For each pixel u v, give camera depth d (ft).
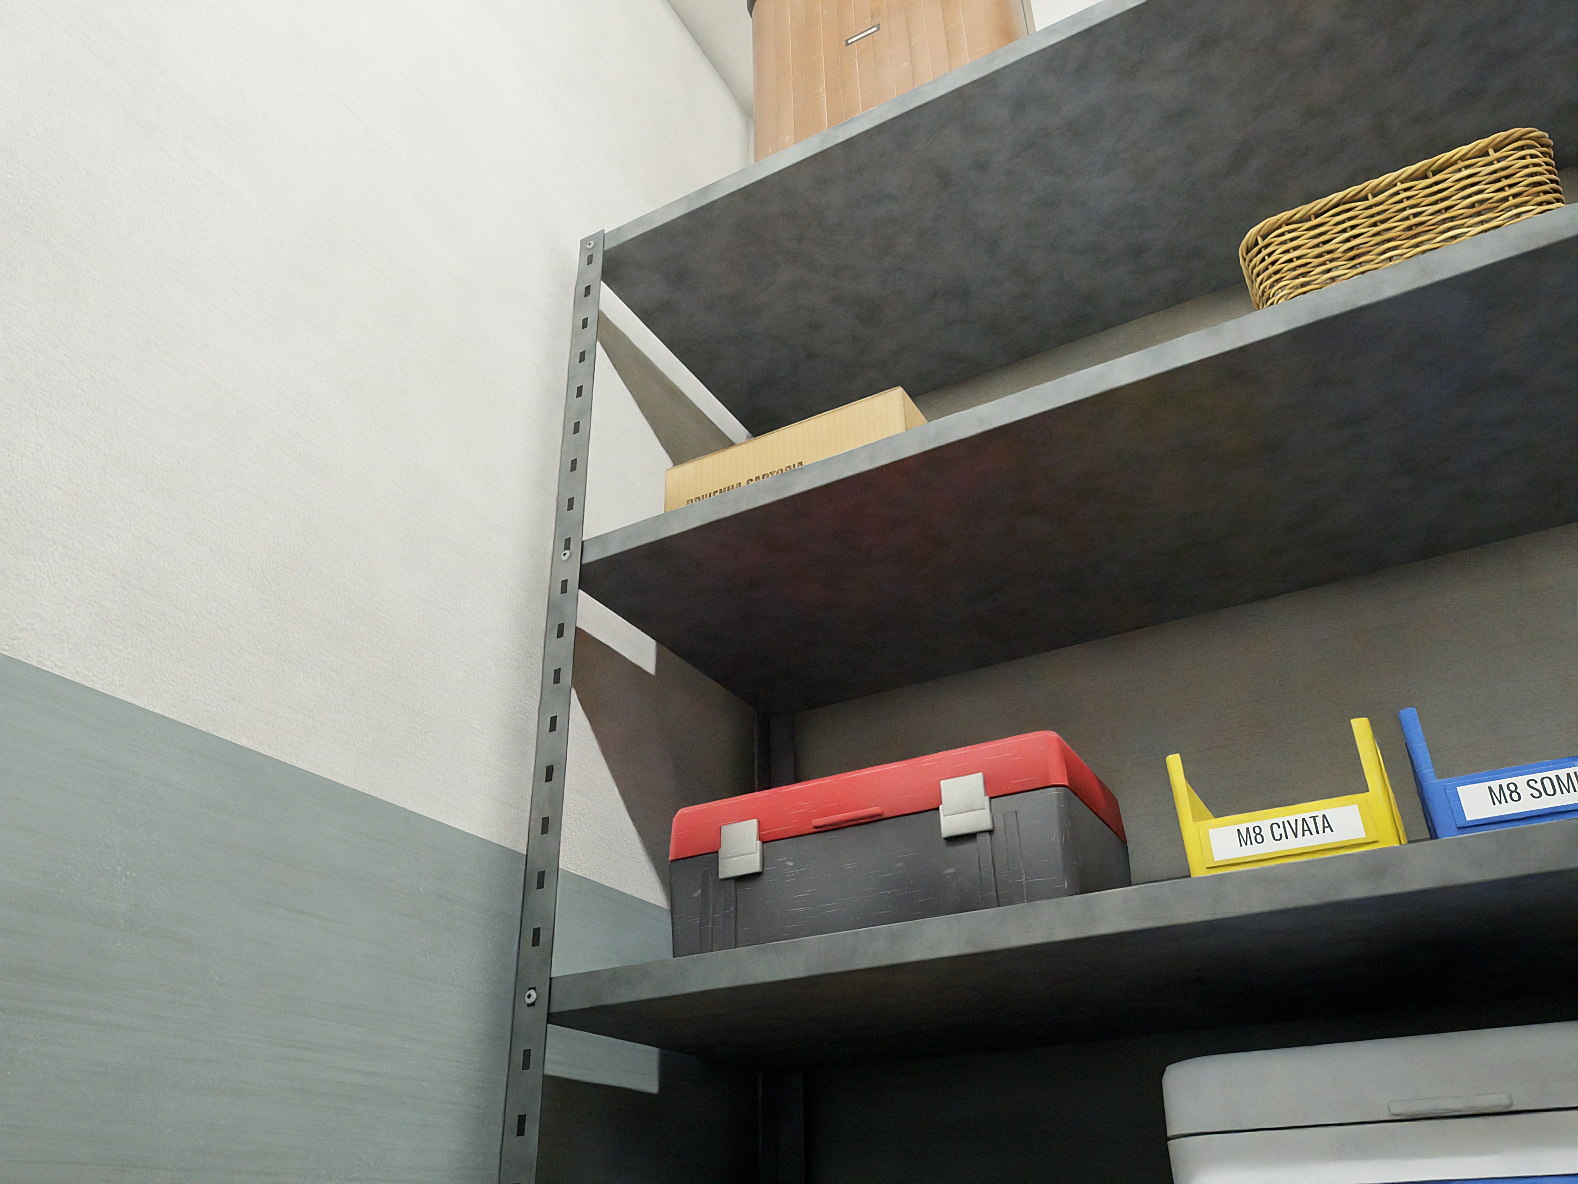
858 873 3.432
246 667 2.961
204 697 2.833
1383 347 3.110
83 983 2.414
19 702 2.445
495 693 3.772
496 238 4.440
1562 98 4.157
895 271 4.803
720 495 3.786
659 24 6.344
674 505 4.403
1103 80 4.046
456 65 4.501
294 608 3.143
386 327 3.759
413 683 3.461
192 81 3.301
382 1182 2.927
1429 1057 2.513
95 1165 2.345
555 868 3.461
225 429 3.093
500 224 4.488
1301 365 3.165
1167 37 3.909
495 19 4.843
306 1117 2.787
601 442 4.729
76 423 2.721
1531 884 2.351
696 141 6.382
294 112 3.637
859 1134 4.268
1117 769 4.372
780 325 5.062
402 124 4.106
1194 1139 2.659
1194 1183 2.629
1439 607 4.062
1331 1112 2.553
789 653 4.581
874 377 5.375
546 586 4.158
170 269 3.069
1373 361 3.158
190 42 3.332
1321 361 3.153
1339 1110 2.547
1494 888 2.370
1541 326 3.054
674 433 5.299
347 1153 2.860
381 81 4.063
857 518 3.762
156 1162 2.452
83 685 2.576
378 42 4.105
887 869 3.393
